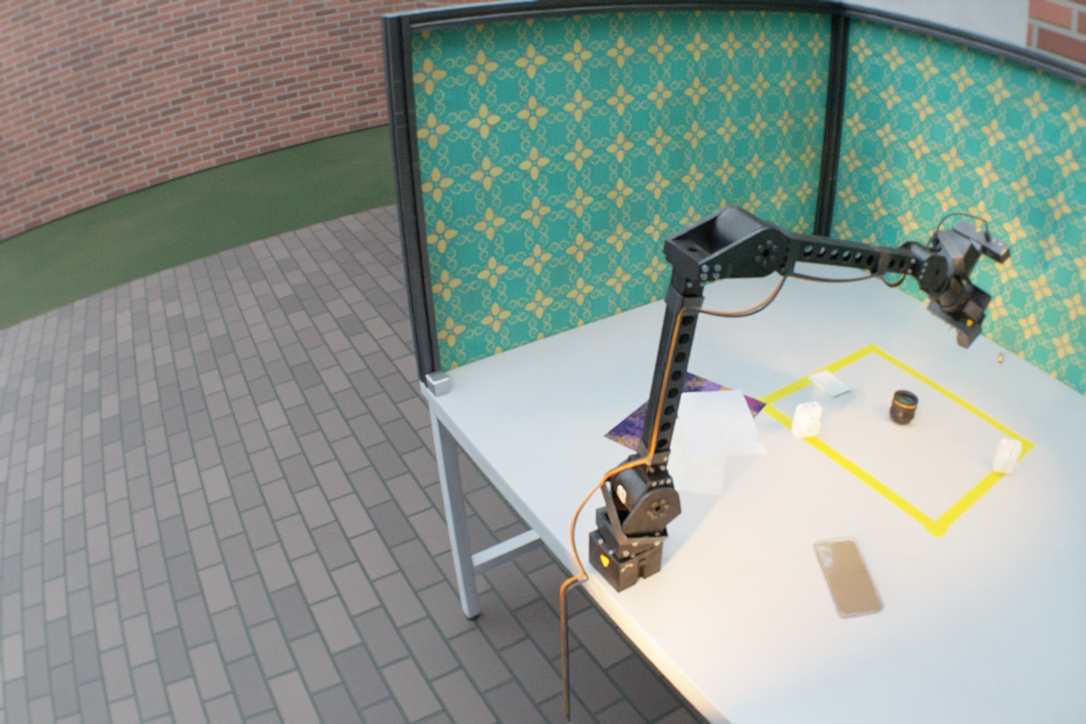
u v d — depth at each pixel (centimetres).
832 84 188.5
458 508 179.8
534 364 167.1
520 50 138.1
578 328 180.2
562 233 165.2
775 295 91.5
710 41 161.6
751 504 127.7
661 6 145.4
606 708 178.1
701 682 97.1
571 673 188.0
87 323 362.8
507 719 175.5
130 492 245.2
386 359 321.6
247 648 190.6
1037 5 132.9
